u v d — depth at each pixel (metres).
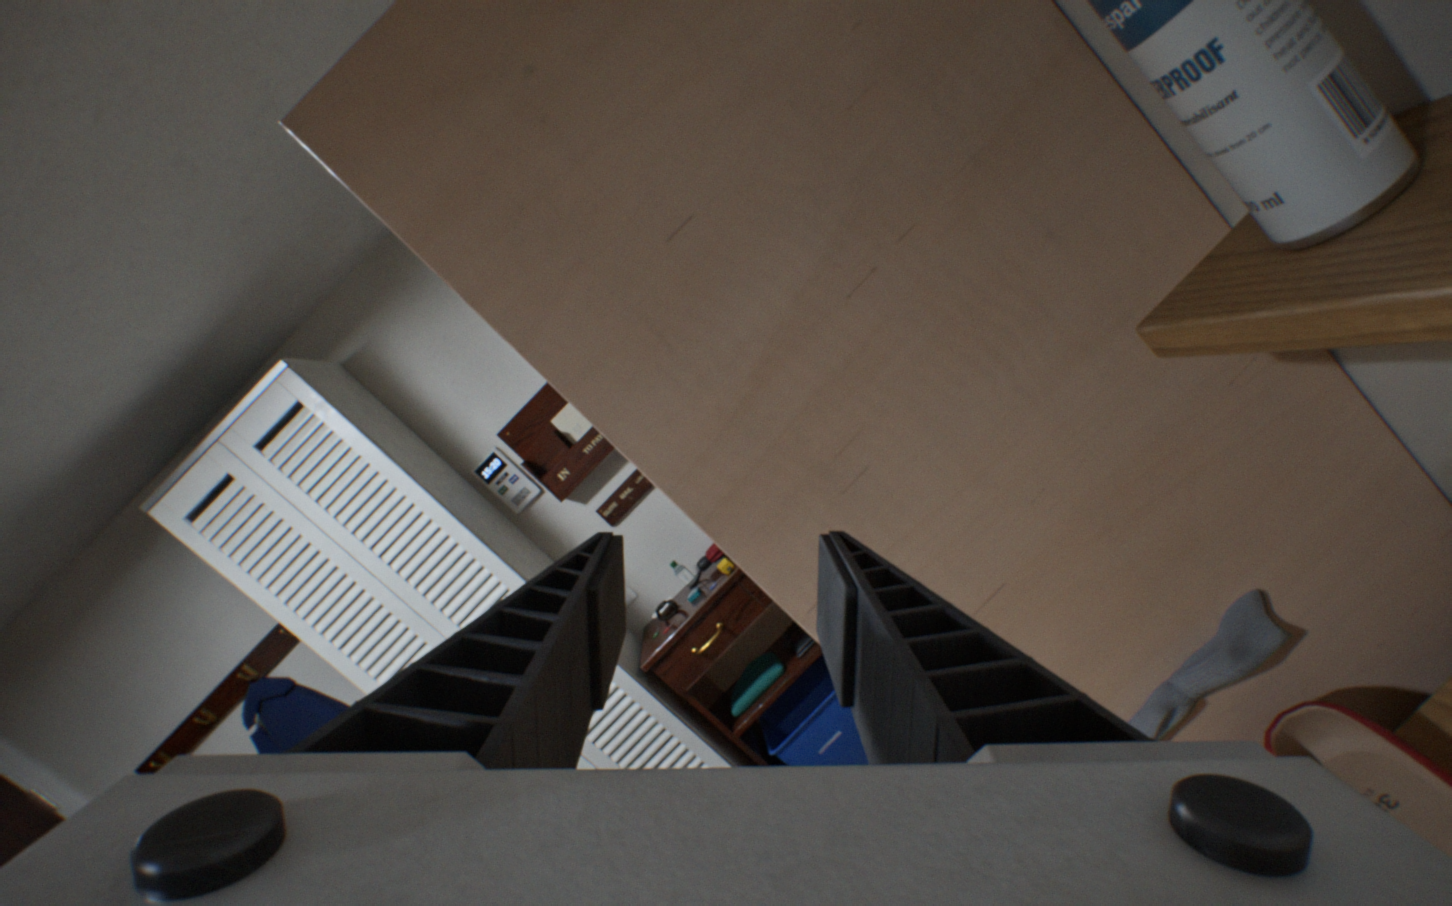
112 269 1.408
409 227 0.404
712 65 0.412
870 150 0.427
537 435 2.339
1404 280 0.244
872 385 0.445
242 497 1.929
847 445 0.448
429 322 2.268
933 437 0.453
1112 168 0.445
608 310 0.422
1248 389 0.473
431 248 0.407
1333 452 0.486
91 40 1.036
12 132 1.050
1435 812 0.422
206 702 2.314
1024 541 0.468
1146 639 0.487
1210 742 0.064
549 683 0.091
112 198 1.276
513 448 2.335
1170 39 0.279
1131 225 0.451
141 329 1.620
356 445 1.938
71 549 2.168
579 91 0.406
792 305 0.434
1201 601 0.488
